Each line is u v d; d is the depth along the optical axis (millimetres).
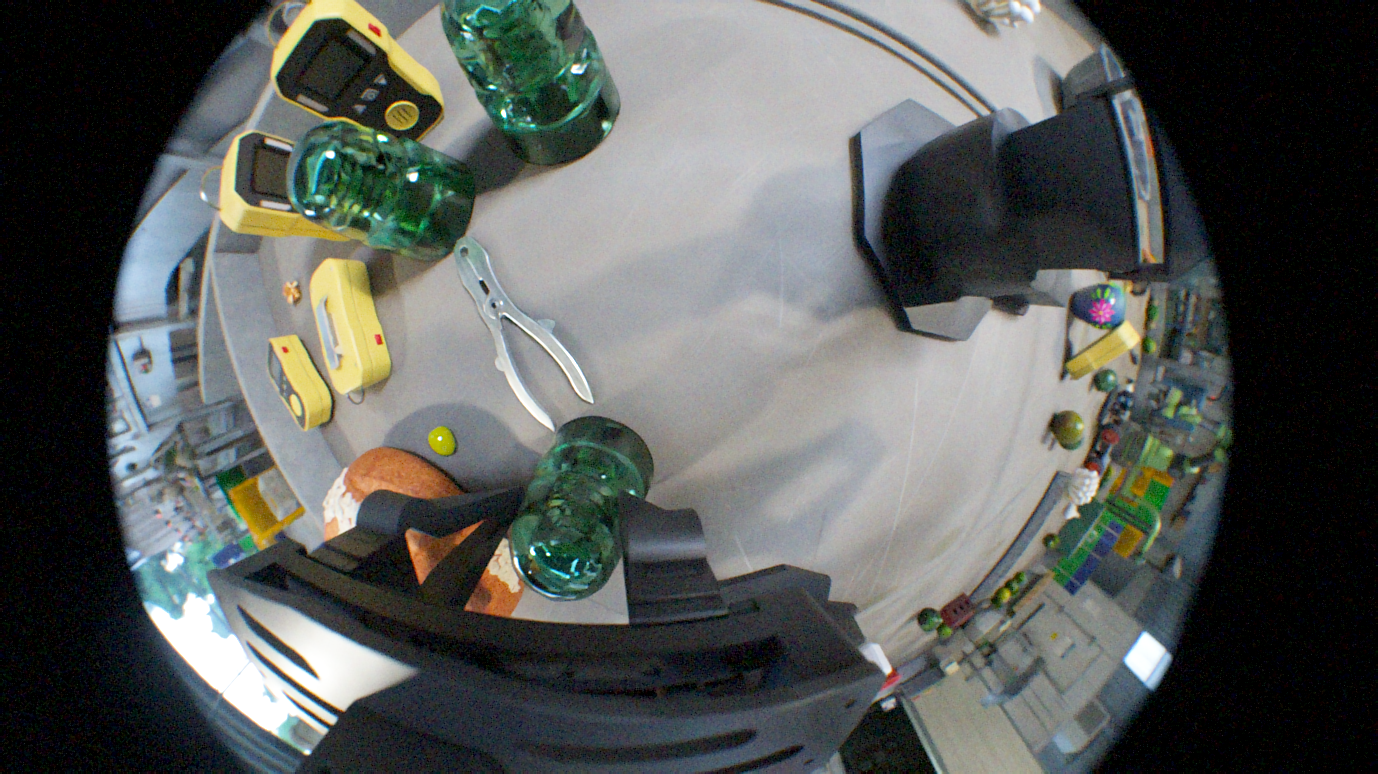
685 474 198
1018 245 65
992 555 304
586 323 163
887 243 134
